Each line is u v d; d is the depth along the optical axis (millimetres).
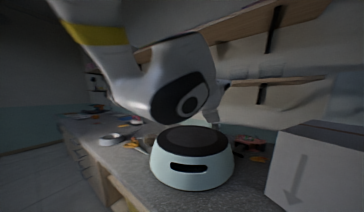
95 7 109
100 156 451
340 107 427
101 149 508
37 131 1749
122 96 150
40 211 817
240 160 430
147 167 385
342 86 415
